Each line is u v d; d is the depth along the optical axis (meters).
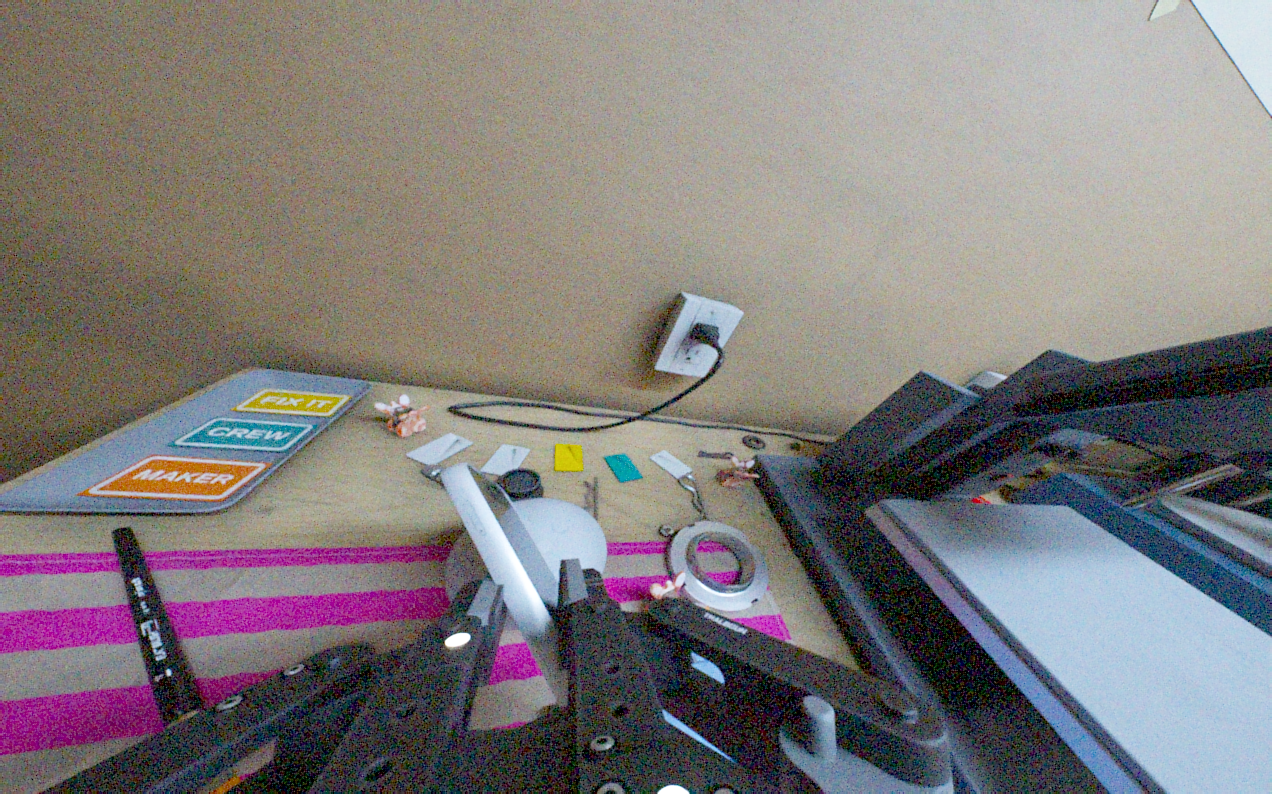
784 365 0.478
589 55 0.226
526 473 0.289
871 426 0.392
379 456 0.298
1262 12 0.259
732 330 0.378
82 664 0.153
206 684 0.158
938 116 0.280
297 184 0.254
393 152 0.248
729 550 0.317
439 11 0.203
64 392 0.352
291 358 0.360
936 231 0.358
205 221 0.263
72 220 0.251
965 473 0.402
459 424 0.363
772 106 0.260
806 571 0.322
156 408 0.382
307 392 0.334
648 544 0.297
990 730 0.214
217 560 0.200
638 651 0.060
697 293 0.372
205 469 0.240
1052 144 0.309
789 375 0.496
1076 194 0.349
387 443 0.313
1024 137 0.302
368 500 0.260
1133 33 0.258
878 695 0.055
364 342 0.359
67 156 0.226
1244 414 0.172
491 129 0.246
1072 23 0.249
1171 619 0.243
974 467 0.395
